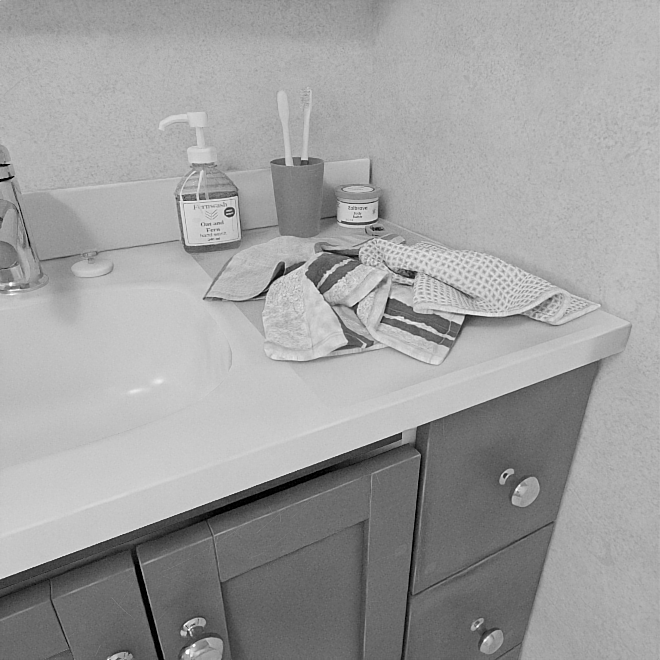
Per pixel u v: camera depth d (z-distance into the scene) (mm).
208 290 539
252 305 521
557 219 539
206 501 325
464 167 643
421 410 387
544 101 522
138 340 594
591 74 473
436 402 392
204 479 317
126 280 586
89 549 342
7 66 571
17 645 321
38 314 545
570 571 632
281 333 439
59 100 606
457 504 493
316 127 766
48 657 346
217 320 497
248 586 412
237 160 731
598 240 503
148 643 374
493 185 607
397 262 505
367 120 800
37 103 597
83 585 328
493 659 690
